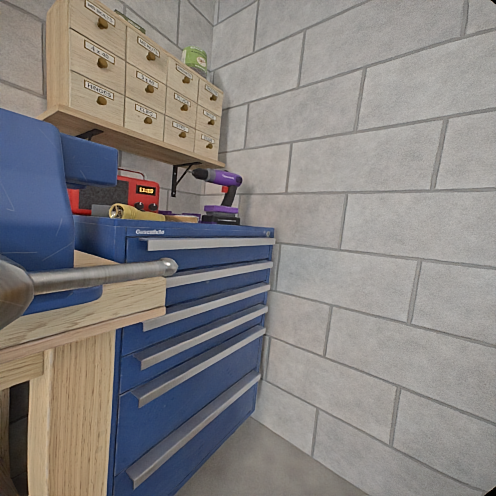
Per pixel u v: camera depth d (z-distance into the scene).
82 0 0.620
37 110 0.719
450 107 0.676
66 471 0.294
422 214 0.716
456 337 0.681
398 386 0.766
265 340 1.052
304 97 0.918
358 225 0.819
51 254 0.110
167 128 0.852
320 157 0.888
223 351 0.718
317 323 0.913
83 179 0.143
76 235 0.562
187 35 1.074
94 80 0.661
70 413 0.287
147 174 1.015
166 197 1.104
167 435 0.635
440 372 0.704
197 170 0.809
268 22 1.002
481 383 0.656
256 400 1.089
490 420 0.649
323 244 0.891
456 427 0.689
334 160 0.859
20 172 0.108
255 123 1.051
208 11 1.145
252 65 1.053
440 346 0.702
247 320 0.797
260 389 1.074
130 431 0.543
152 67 0.781
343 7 0.832
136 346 0.524
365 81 0.796
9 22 0.652
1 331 0.179
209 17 1.153
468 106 0.655
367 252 0.805
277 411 1.026
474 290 0.656
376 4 0.775
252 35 1.049
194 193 1.229
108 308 0.237
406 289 0.744
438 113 0.690
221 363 0.776
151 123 0.782
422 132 0.712
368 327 0.810
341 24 0.837
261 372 1.069
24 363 0.260
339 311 0.864
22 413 0.796
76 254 0.399
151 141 0.792
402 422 0.764
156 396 0.542
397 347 0.763
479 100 0.643
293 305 0.969
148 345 0.548
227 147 1.148
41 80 0.718
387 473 0.794
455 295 0.679
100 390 0.311
